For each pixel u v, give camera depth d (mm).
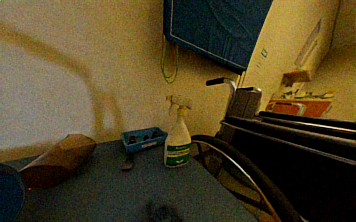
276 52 1368
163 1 450
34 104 340
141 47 450
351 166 231
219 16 557
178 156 305
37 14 302
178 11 427
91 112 421
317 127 524
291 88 2759
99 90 412
